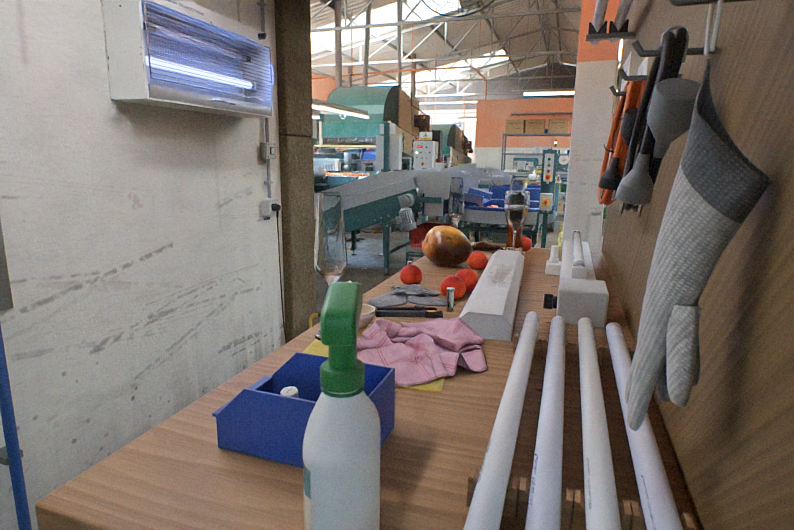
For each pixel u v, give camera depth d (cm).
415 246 510.0
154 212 173.9
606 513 37.5
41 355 139.8
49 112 136.5
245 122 217.9
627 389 43.5
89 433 156.4
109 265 158.4
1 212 127.0
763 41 35.9
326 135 1238.1
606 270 140.6
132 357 169.9
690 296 35.1
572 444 53.7
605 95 201.3
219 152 203.4
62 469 148.7
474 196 474.8
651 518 37.3
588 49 200.3
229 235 213.6
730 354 37.4
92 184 150.5
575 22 1768.2
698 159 33.8
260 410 49.3
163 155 175.7
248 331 232.3
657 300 37.1
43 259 138.2
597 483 41.1
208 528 40.8
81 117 145.5
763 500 29.8
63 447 148.4
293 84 243.3
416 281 118.8
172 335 186.7
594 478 41.8
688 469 45.9
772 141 32.8
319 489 33.9
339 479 33.6
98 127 150.9
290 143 244.9
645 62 98.2
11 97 127.1
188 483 46.4
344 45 1688.5
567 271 118.3
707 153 33.3
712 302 42.9
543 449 45.8
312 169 267.8
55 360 143.8
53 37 135.9
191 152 188.5
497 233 495.8
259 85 200.4
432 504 44.0
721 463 37.4
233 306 220.2
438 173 473.4
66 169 142.4
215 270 206.8
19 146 129.8
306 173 262.1
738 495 33.6
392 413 55.4
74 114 143.4
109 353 161.0
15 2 126.2
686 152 34.9
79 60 143.5
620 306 105.5
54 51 136.5
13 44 126.5
